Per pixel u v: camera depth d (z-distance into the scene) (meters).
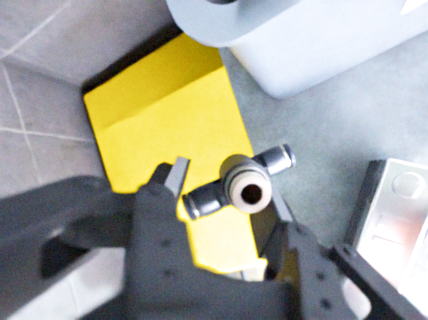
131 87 0.614
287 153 0.129
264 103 0.260
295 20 0.132
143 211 0.068
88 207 0.065
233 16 0.112
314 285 0.059
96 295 0.568
